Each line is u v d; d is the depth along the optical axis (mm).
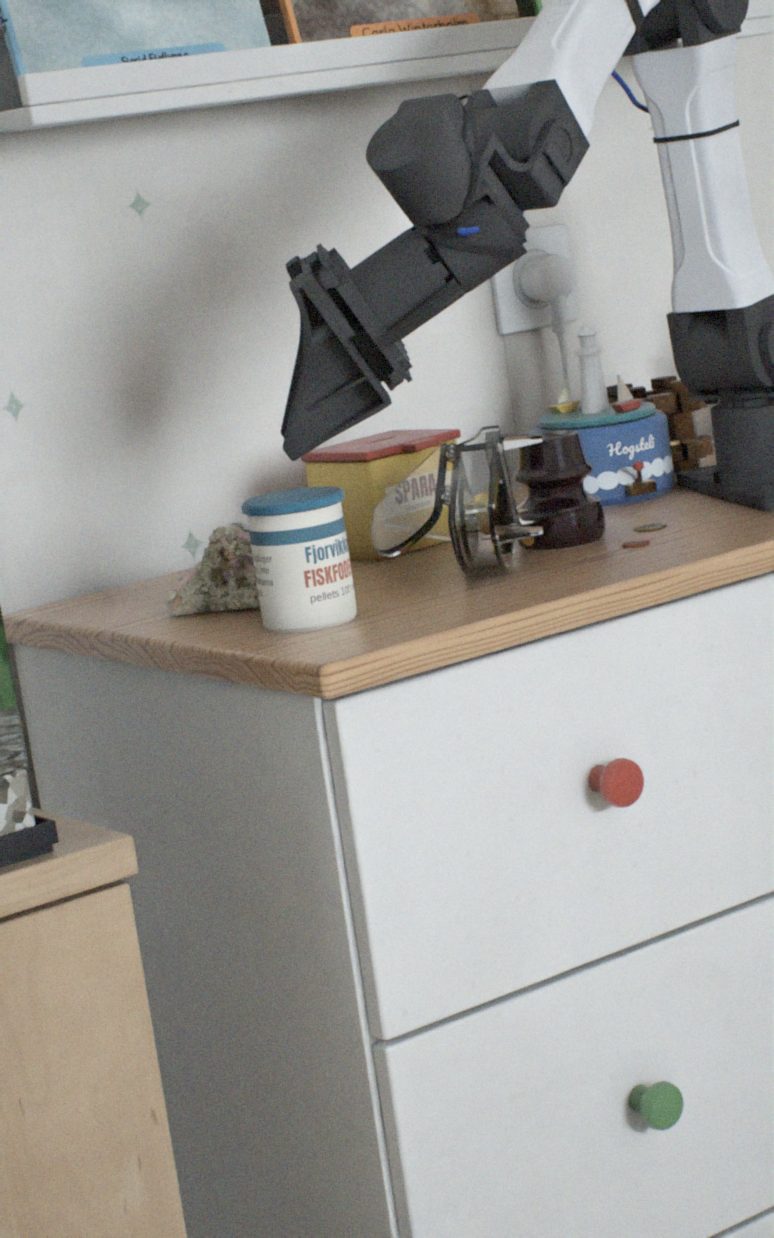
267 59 1876
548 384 2183
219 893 1714
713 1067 1759
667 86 1850
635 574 1688
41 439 1904
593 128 2190
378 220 2067
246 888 1683
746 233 1891
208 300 1979
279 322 2019
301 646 1603
